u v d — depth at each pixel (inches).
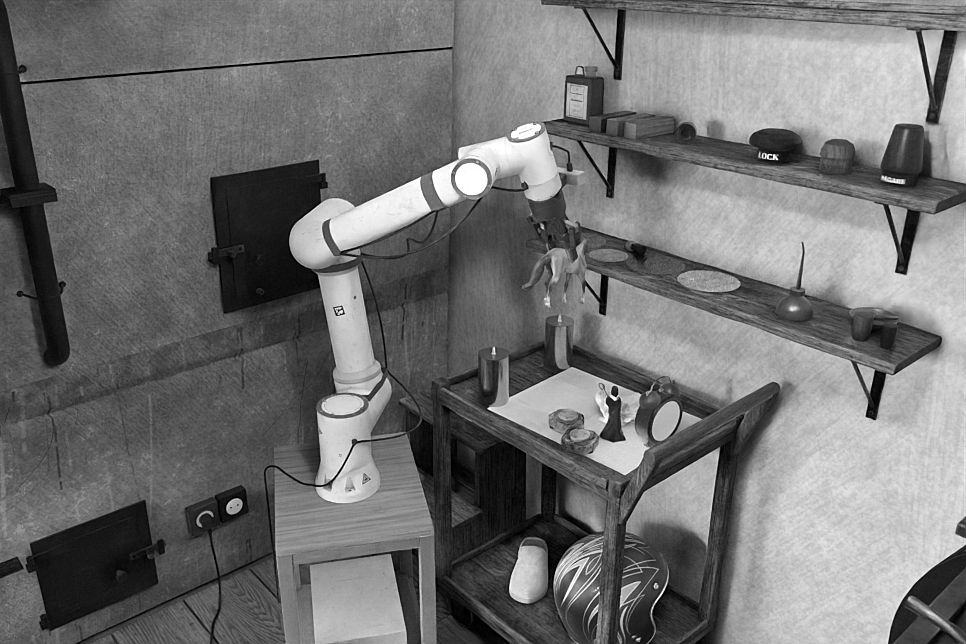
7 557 83.39
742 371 79.23
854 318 63.19
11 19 68.07
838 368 71.83
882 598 74.28
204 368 90.84
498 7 90.83
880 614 74.83
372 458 78.86
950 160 61.07
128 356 84.47
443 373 115.37
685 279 75.17
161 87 77.84
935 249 63.42
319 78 88.10
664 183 80.43
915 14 54.16
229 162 84.53
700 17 73.13
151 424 88.76
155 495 92.05
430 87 97.68
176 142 80.31
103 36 72.97
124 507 89.55
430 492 103.48
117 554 90.69
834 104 66.34
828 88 66.37
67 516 86.06
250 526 102.28
